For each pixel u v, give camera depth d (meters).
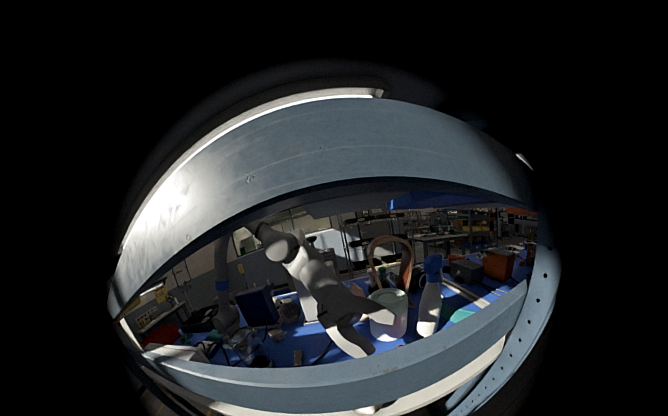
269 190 0.063
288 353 0.394
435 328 0.301
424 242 1.939
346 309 0.227
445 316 0.365
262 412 0.209
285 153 0.055
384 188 0.081
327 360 0.347
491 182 0.056
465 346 0.122
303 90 0.097
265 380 0.129
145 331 0.812
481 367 0.170
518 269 0.392
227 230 0.084
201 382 0.136
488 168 0.051
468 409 0.226
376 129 0.050
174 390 0.201
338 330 0.229
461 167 0.056
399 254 2.319
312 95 0.121
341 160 0.059
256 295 0.495
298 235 0.406
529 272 0.306
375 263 2.082
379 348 0.346
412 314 0.435
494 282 0.405
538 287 0.080
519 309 0.121
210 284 3.160
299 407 0.143
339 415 0.199
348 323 0.238
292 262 0.320
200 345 0.403
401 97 0.126
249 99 0.090
